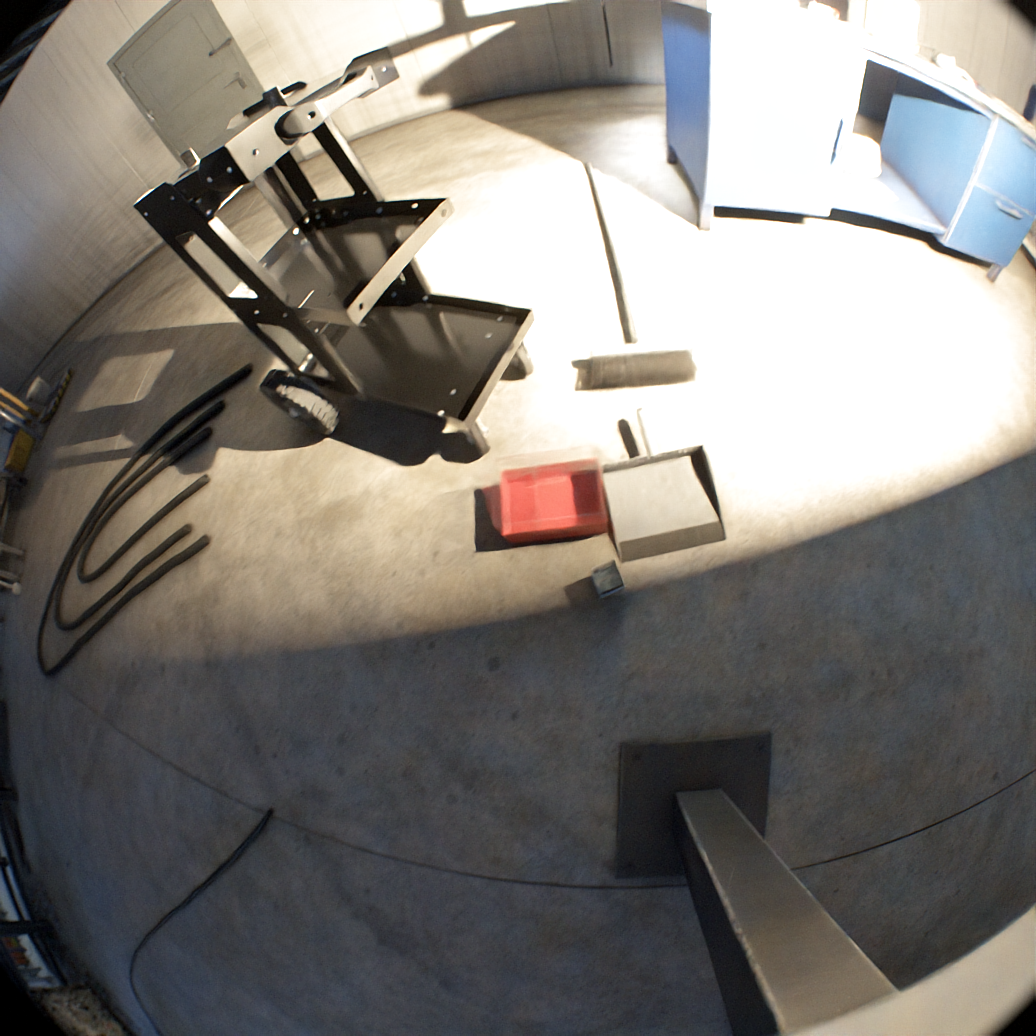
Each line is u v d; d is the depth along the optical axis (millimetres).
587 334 1128
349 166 687
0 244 1413
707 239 1195
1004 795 447
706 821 536
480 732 837
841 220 1152
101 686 1086
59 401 2286
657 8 1289
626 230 1268
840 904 512
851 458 870
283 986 596
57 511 1609
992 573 675
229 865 781
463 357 1010
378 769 841
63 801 931
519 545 962
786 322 1031
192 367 1559
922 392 876
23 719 1177
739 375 1001
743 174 951
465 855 741
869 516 816
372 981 613
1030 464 710
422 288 1064
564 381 1087
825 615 773
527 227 1361
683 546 889
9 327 2650
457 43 1637
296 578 1047
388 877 739
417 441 1111
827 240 1122
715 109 759
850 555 800
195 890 737
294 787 851
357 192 765
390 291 1129
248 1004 543
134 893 735
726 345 1038
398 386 1020
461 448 1076
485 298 1255
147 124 1462
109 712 1037
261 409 1307
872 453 861
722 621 821
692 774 718
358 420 1181
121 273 2884
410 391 1005
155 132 1580
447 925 675
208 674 1004
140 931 651
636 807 716
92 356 2281
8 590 1643
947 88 335
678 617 843
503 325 1023
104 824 866
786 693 740
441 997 583
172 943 643
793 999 118
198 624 1068
